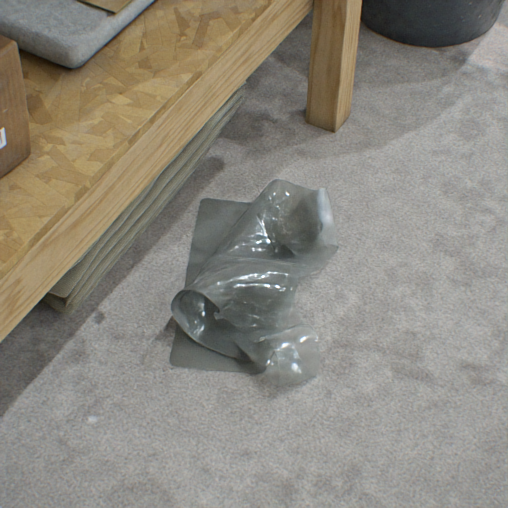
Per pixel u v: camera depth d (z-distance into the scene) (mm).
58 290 1370
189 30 1347
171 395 1325
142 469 1260
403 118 1653
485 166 1591
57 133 1224
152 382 1337
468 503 1242
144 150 1260
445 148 1613
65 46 1274
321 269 1458
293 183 1560
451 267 1466
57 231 1162
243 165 1580
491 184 1568
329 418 1310
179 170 1519
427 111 1664
